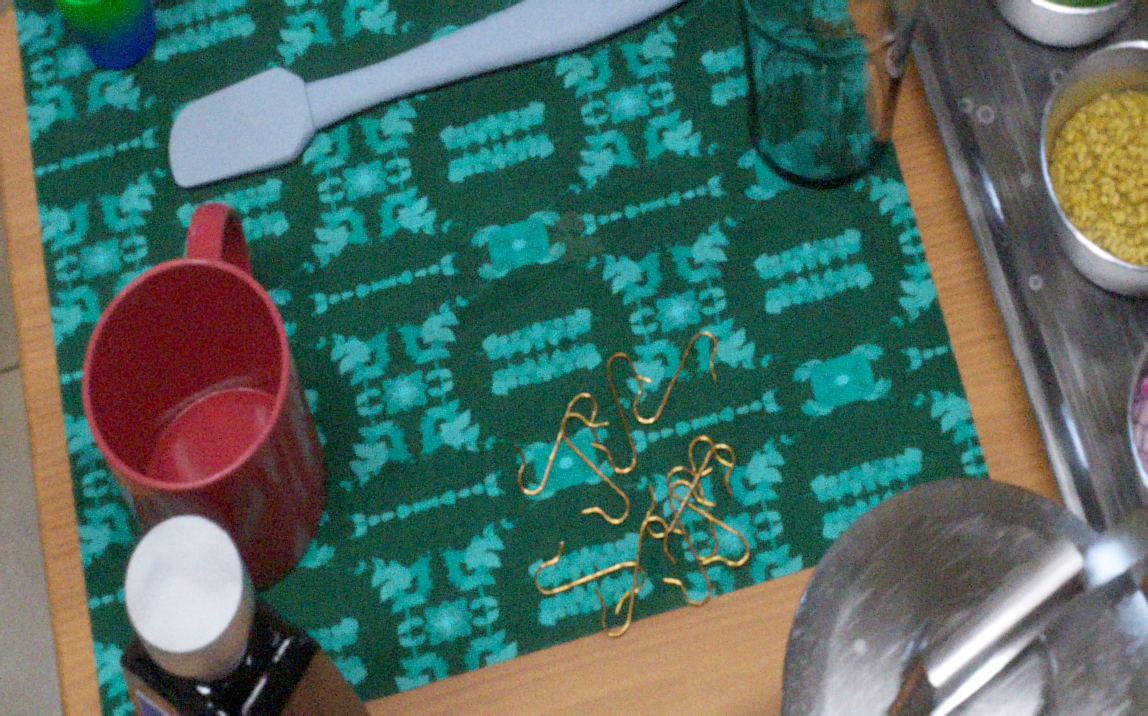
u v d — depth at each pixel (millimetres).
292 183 983
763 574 907
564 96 991
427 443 935
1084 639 715
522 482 927
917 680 657
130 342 879
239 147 981
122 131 997
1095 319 939
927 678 652
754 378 938
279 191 982
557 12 993
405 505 926
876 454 923
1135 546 703
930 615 719
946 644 654
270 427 834
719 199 969
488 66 990
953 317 944
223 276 864
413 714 894
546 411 937
